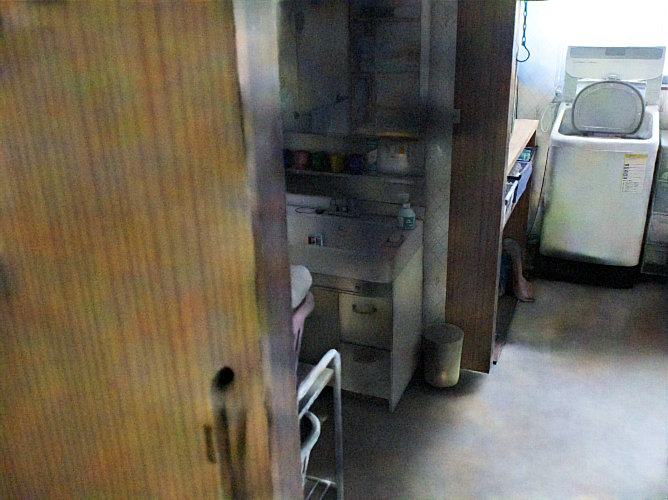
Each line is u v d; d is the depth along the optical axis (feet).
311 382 5.163
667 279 13.624
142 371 4.236
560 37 13.742
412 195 9.912
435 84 9.220
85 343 4.358
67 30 3.480
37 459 5.093
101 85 3.524
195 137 3.407
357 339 9.396
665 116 13.532
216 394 3.805
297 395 4.551
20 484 5.324
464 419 9.527
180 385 4.143
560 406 9.748
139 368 4.237
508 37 8.618
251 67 3.436
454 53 8.964
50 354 4.549
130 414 4.444
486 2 8.568
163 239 3.752
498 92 8.923
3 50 3.706
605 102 13.267
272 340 4.077
